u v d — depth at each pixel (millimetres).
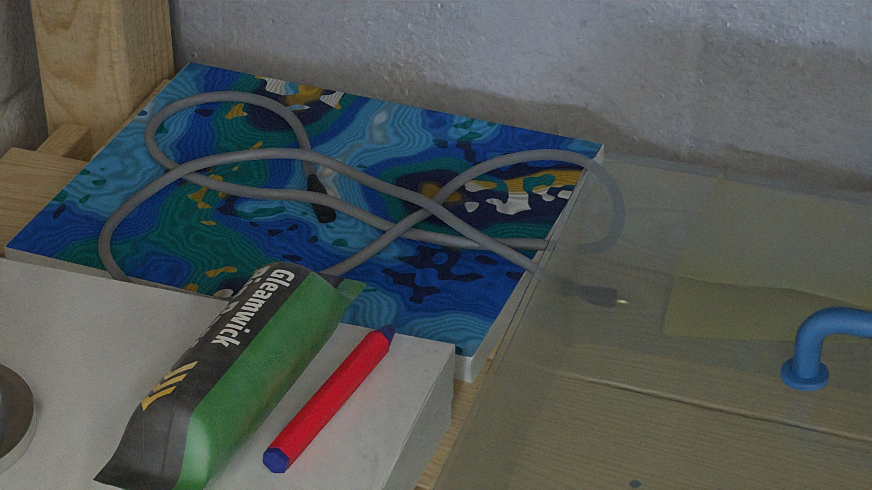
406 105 1312
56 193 1259
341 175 1242
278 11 1376
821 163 1293
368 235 1186
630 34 1290
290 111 1293
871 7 1221
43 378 1017
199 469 914
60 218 1203
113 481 917
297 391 1007
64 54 1338
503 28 1321
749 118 1293
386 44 1361
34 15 1328
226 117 1301
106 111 1353
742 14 1255
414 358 1029
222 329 964
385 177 1239
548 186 1230
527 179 1237
